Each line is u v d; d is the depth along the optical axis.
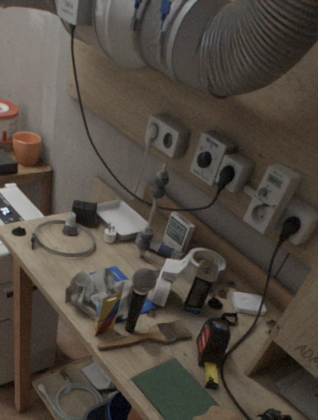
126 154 1.367
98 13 0.930
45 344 1.698
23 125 1.873
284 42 0.681
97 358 0.866
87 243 1.118
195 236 1.202
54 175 1.797
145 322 0.946
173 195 1.256
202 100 1.038
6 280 1.333
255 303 1.029
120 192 1.462
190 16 0.786
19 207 1.431
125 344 0.878
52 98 1.608
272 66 0.721
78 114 1.508
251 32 0.692
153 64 0.915
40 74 1.621
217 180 1.030
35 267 1.017
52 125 1.674
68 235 1.125
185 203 1.227
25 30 1.603
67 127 1.593
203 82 0.817
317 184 0.876
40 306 1.513
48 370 1.915
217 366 0.876
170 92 1.111
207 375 0.851
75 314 0.928
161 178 0.936
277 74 0.742
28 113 1.800
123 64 0.997
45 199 1.873
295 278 1.014
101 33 0.955
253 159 0.978
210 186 1.109
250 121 0.952
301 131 0.866
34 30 1.554
